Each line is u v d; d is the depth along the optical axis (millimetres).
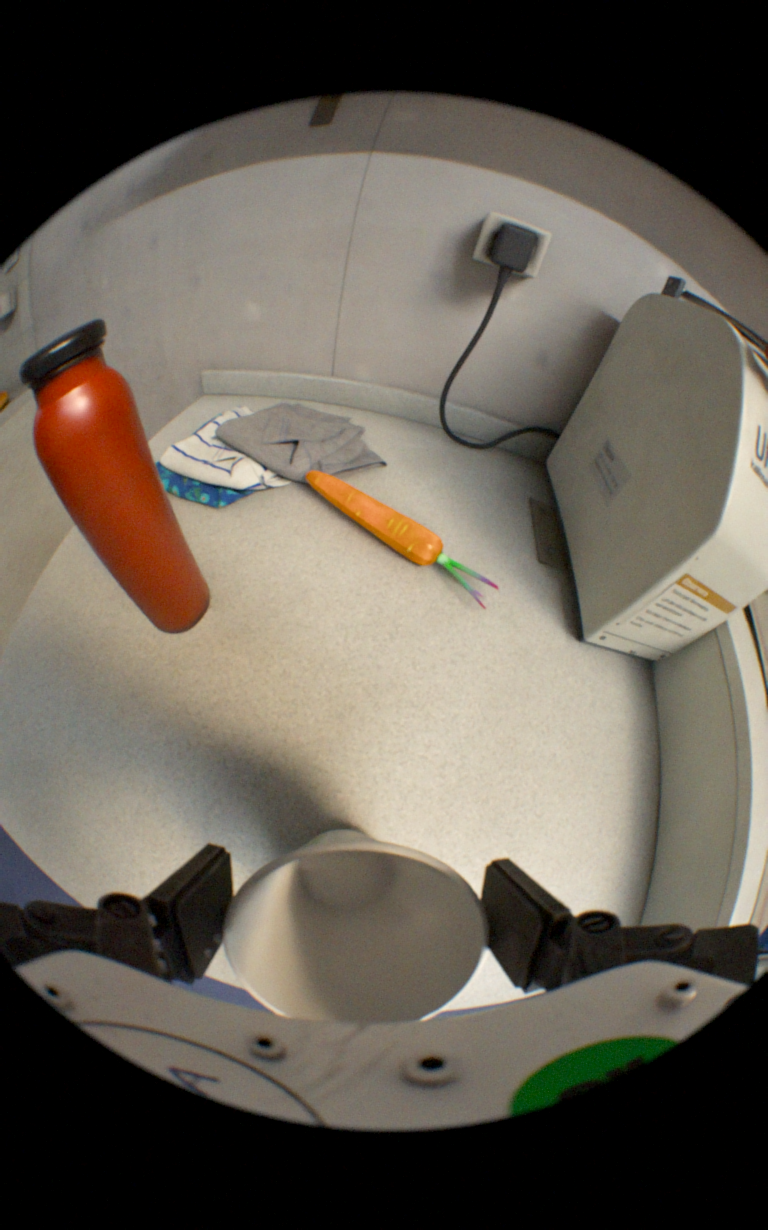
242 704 188
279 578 237
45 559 485
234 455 265
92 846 110
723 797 124
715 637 184
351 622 230
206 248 171
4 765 102
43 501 429
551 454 364
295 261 212
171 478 256
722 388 90
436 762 192
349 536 269
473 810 179
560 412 340
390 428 371
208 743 171
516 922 52
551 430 350
